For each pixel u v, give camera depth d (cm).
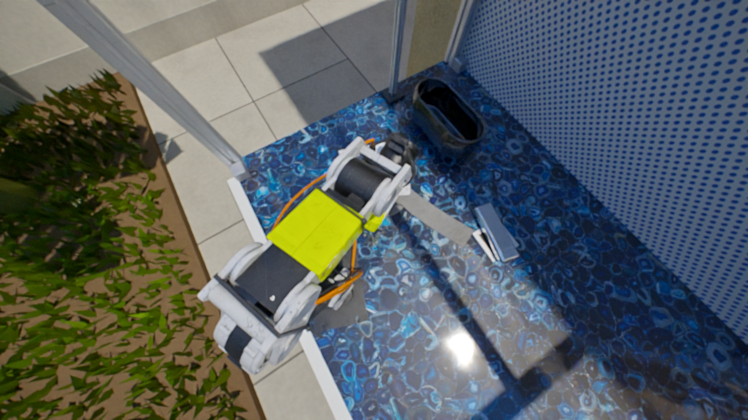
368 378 50.9
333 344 53.1
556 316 55.1
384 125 73.7
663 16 40.3
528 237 61.5
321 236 23.0
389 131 72.9
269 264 21.3
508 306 55.8
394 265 59.1
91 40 32.8
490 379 50.9
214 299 19.2
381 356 52.3
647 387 50.4
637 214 58.8
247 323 18.5
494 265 59.1
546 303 56.1
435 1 91.8
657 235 57.4
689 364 51.8
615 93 50.8
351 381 50.7
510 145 71.2
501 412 48.9
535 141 71.7
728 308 52.7
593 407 49.2
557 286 57.4
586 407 49.2
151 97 42.1
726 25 35.7
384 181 26.7
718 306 54.1
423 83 67.6
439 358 52.2
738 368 51.5
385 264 59.2
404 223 62.8
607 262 59.3
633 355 52.4
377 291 57.0
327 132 72.8
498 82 73.4
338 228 23.6
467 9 66.0
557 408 49.1
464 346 53.0
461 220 63.1
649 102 47.0
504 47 66.3
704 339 53.5
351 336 53.7
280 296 20.0
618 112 52.0
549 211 64.0
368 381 50.7
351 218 24.4
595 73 52.0
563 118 62.4
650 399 49.6
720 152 42.5
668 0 39.1
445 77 80.6
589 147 60.5
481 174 67.8
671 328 54.2
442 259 59.6
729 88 38.3
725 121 40.3
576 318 54.9
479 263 59.2
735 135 40.1
